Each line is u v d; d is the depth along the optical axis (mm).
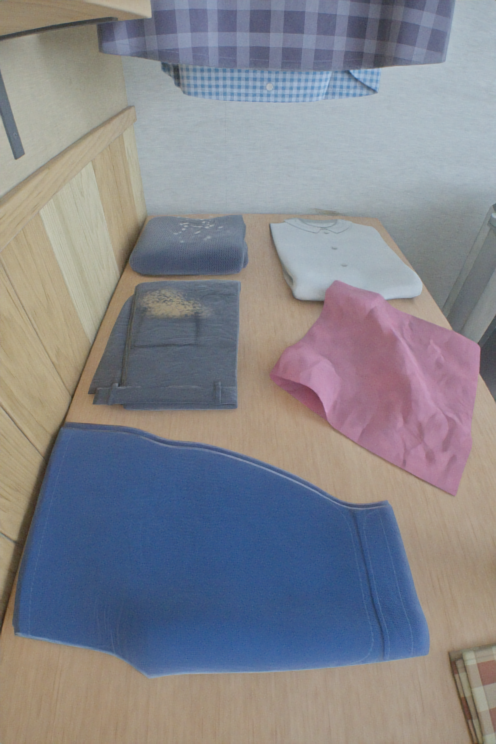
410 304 531
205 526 297
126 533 292
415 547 290
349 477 338
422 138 634
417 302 535
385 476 338
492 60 507
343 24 278
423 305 530
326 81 361
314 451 358
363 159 675
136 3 200
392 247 658
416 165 677
